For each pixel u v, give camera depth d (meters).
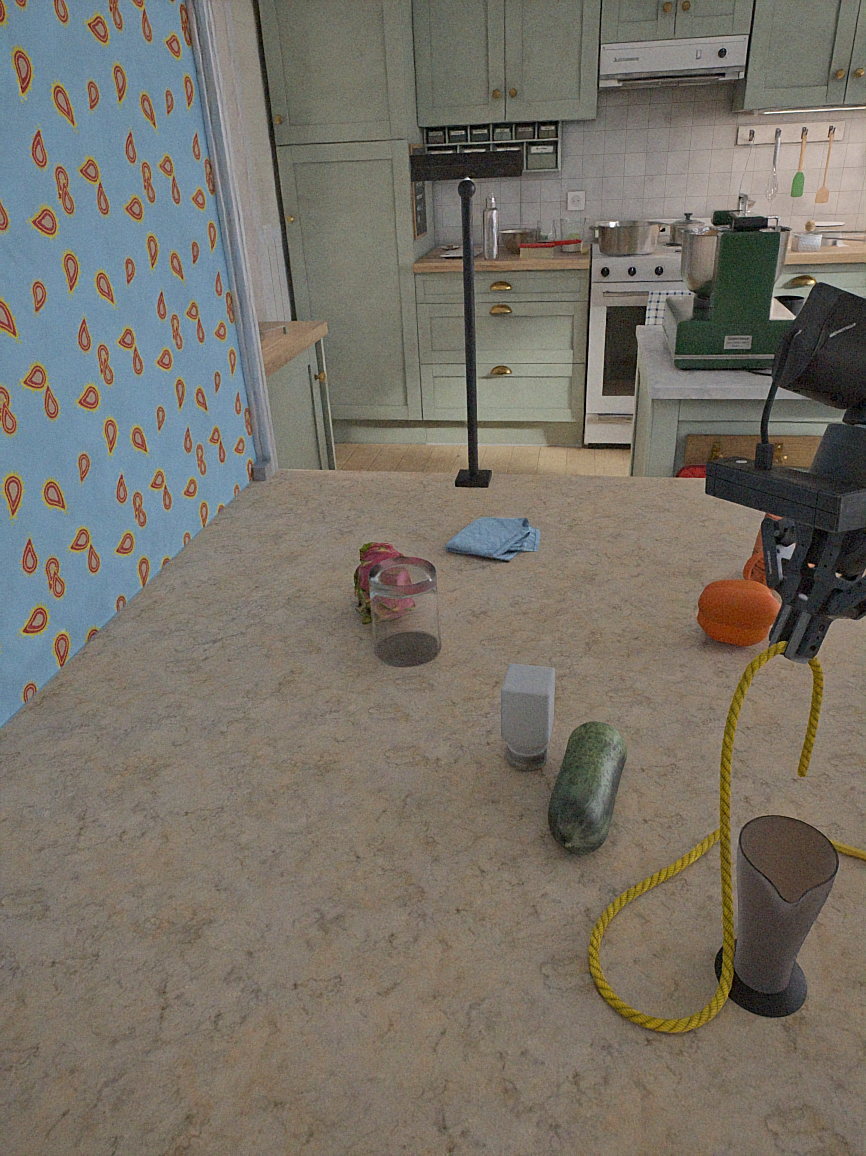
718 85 3.682
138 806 0.756
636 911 0.630
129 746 0.835
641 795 0.741
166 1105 0.516
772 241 1.778
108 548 1.053
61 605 0.962
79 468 0.985
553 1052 0.536
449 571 1.149
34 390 0.899
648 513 1.297
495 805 0.738
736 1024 0.547
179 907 0.652
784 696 0.862
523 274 3.659
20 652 0.894
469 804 0.741
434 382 3.969
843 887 0.642
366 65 3.382
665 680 0.897
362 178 3.589
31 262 0.885
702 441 1.936
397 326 3.871
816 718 0.663
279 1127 0.501
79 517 0.989
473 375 1.356
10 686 0.881
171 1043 0.552
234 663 0.963
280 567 1.182
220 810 0.747
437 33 3.493
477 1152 0.484
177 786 0.778
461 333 3.836
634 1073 0.521
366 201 3.631
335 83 3.432
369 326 3.893
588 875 0.663
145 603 1.103
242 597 1.107
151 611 1.083
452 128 3.909
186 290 1.227
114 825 0.736
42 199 0.898
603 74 3.455
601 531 1.245
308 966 0.600
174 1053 0.546
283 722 0.859
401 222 3.641
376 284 3.795
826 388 0.561
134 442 1.103
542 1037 0.545
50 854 0.708
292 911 0.644
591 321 3.676
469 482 1.423
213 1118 0.508
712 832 0.699
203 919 0.641
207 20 1.195
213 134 1.269
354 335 3.925
